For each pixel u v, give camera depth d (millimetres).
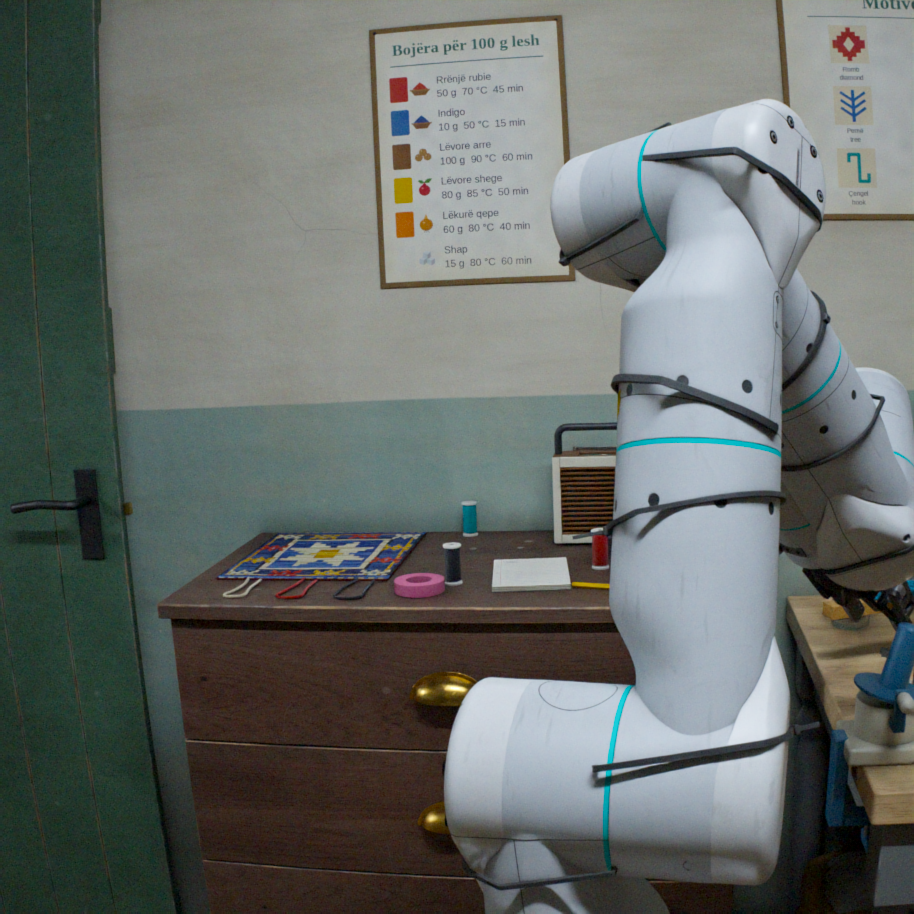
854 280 1684
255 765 1514
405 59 1737
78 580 1776
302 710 1487
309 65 1767
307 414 1868
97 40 1632
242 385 1878
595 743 622
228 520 1925
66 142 1654
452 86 1733
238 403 1885
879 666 1425
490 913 665
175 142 1826
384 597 1476
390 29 1733
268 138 1799
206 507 1928
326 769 1497
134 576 1975
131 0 1795
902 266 1667
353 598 1470
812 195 689
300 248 1822
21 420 1742
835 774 1159
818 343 809
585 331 1770
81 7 1613
